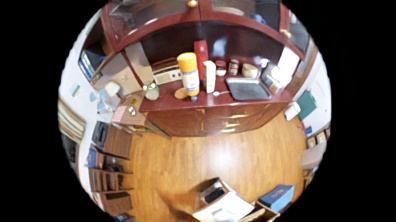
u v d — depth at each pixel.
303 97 0.632
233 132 0.977
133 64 0.574
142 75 0.712
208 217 0.172
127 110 0.698
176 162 0.966
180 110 0.492
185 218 0.274
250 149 0.920
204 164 0.920
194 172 0.863
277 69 0.427
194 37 0.432
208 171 0.852
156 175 0.833
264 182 0.503
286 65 0.428
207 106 0.441
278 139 0.846
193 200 0.578
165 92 0.550
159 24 0.171
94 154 0.286
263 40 0.327
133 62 0.555
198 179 0.793
